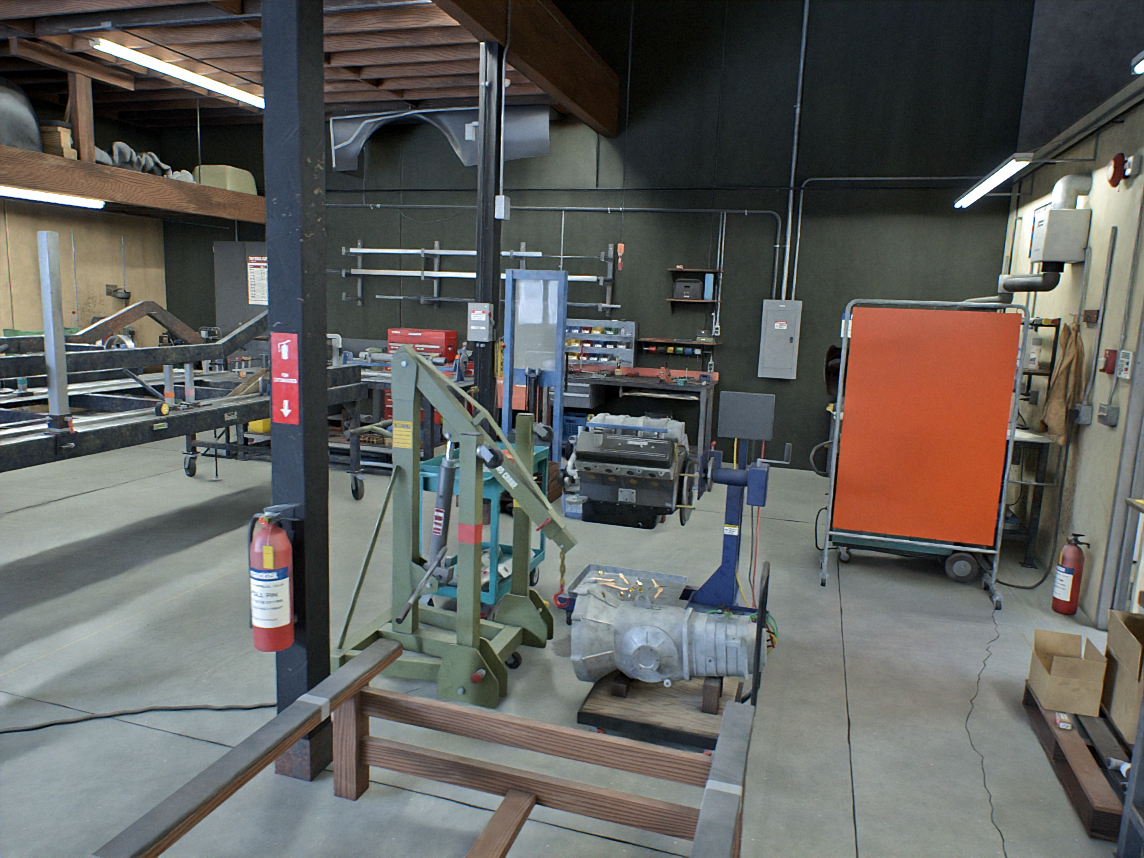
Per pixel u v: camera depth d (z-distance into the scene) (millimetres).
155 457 8075
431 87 7772
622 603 3297
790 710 3503
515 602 3838
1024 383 6584
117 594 4514
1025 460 6382
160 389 6167
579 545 5727
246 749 2251
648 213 8771
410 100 8537
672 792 2886
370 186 9736
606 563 5359
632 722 3068
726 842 1939
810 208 8263
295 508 2721
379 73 7461
